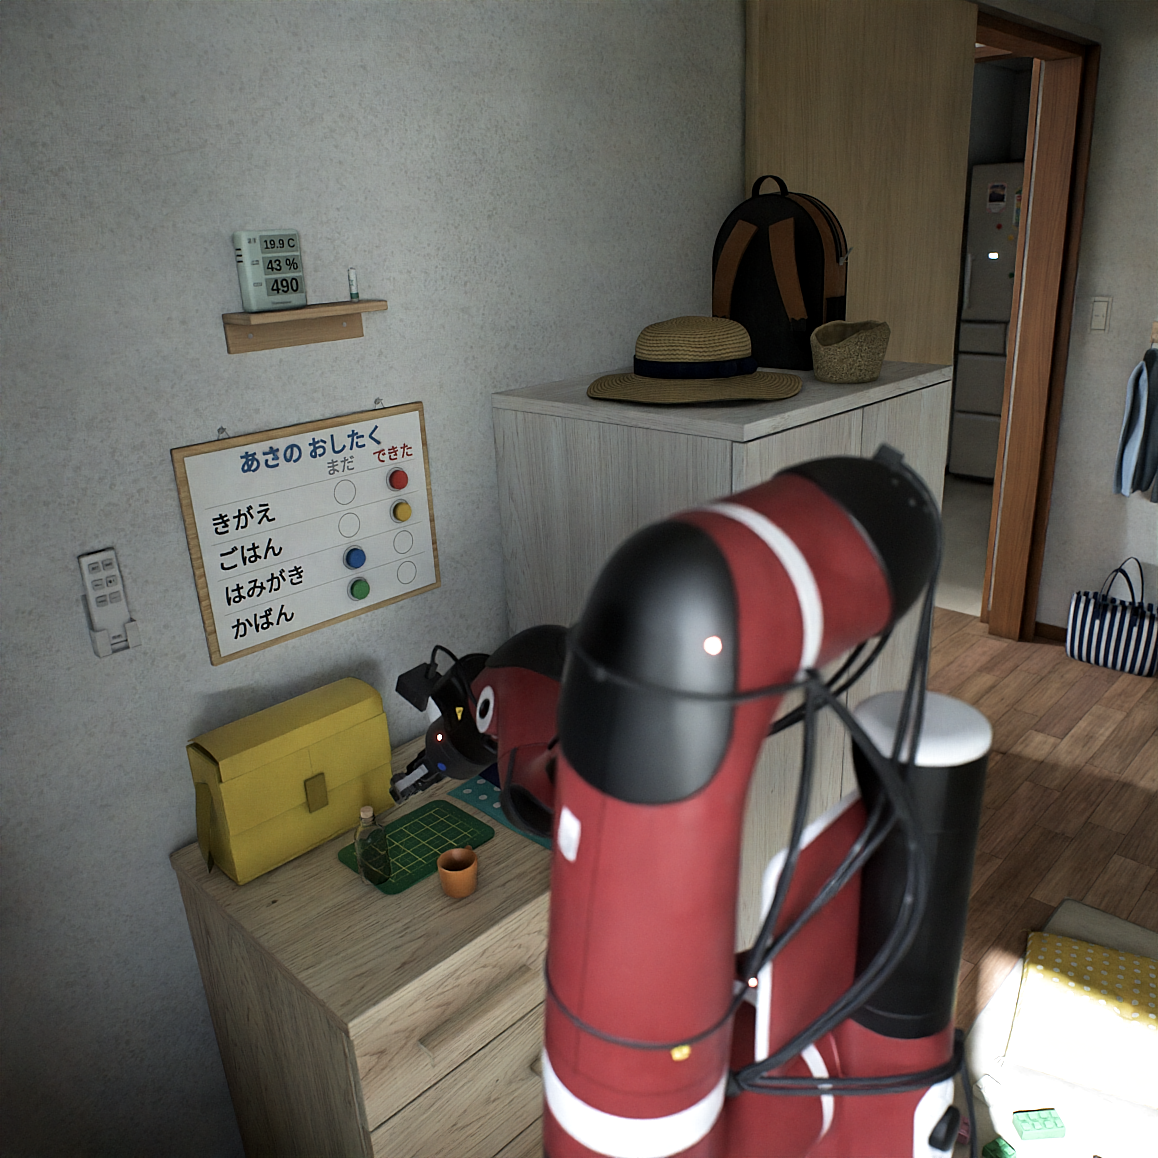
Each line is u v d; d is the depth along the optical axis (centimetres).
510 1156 124.9
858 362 147.7
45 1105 128.0
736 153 190.4
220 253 121.4
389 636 154.0
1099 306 329.6
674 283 185.3
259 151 122.1
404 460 146.8
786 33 186.9
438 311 147.4
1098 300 329.6
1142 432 318.2
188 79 113.9
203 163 117.4
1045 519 356.9
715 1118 53.3
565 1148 53.3
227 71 117.0
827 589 44.8
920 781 55.1
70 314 110.3
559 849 48.1
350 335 136.3
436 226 143.9
